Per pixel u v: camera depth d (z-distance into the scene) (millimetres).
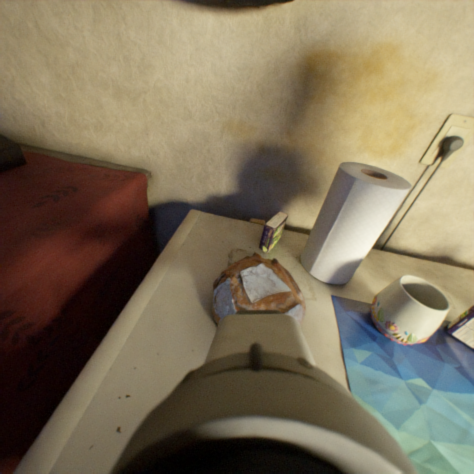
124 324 344
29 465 219
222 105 585
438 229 691
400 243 740
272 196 713
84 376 283
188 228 565
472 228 673
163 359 314
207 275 451
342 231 414
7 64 608
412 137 561
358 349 370
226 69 539
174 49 532
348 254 434
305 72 519
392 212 386
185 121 622
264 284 356
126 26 521
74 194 531
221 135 629
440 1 426
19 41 572
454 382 349
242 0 397
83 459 228
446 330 431
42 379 431
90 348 542
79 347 504
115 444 240
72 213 483
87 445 236
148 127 647
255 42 502
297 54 503
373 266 560
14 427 390
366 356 362
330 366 342
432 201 645
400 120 545
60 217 466
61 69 594
